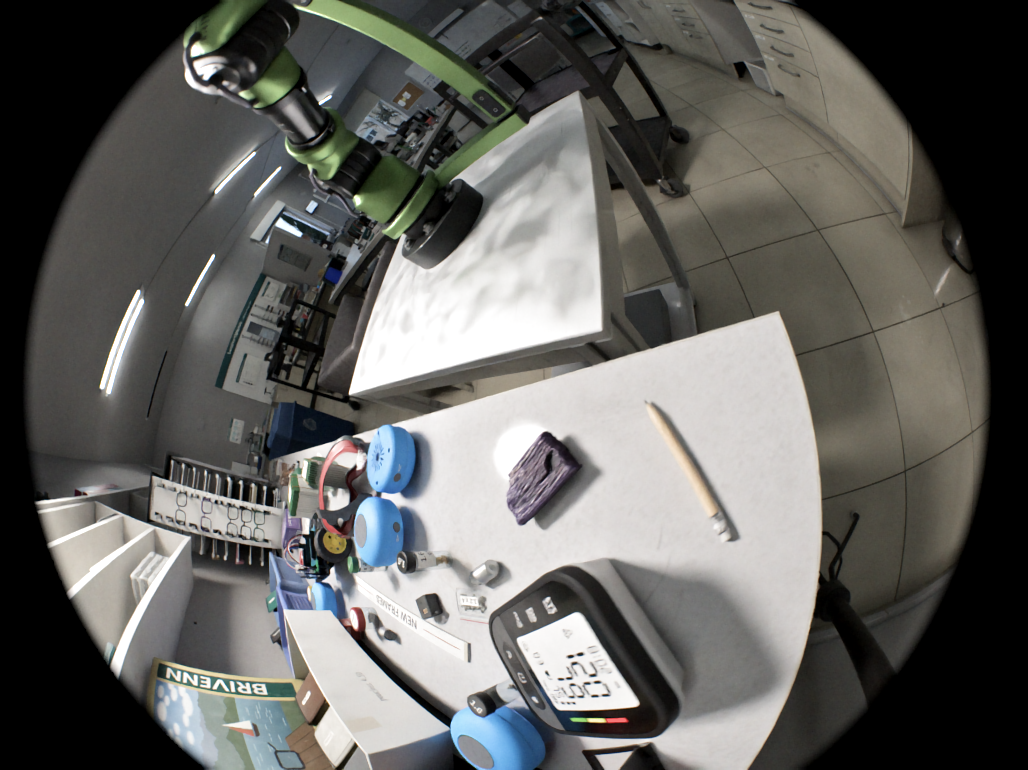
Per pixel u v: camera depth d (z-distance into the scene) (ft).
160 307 6.410
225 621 1.336
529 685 0.426
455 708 0.615
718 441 0.465
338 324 5.612
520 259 0.988
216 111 2.970
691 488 0.476
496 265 1.080
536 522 0.690
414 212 1.227
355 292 14.873
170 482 1.988
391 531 0.925
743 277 2.668
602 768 0.265
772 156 2.308
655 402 0.579
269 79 0.272
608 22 5.545
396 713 0.488
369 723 0.403
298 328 10.811
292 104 0.432
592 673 0.306
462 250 1.330
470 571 0.780
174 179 3.342
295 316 16.964
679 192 3.386
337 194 1.116
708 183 3.147
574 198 0.890
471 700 0.429
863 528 1.090
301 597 1.671
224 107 3.194
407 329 1.478
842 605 0.472
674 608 0.408
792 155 2.029
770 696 0.168
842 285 1.681
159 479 1.852
